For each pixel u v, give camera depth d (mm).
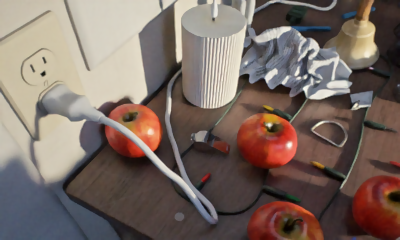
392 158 423
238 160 416
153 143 386
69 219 434
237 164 412
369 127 456
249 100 483
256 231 309
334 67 484
